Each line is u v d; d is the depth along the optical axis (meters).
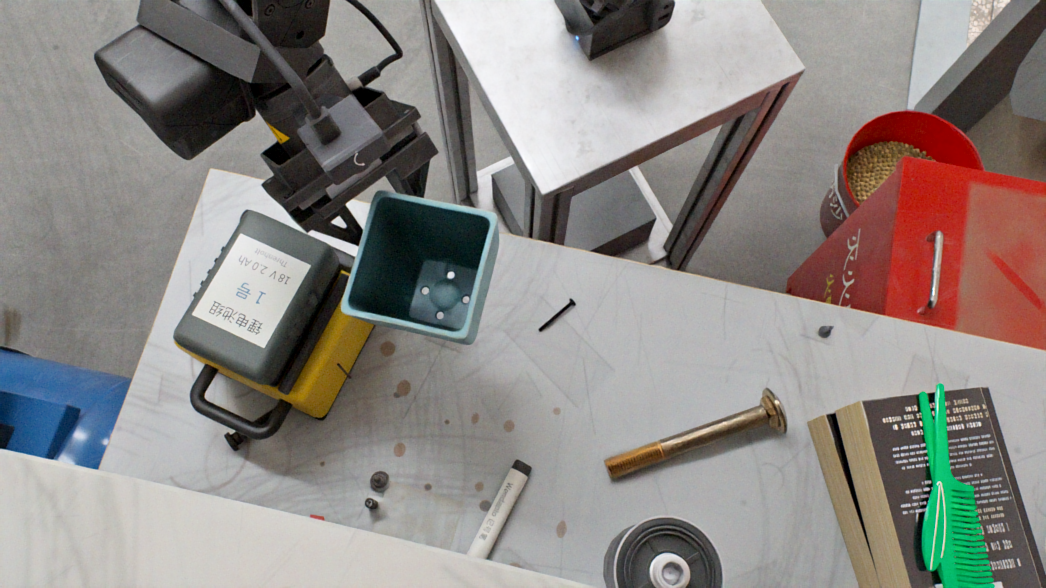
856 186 1.636
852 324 0.837
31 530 0.348
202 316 0.674
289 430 0.806
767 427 0.809
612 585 0.694
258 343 0.668
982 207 1.206
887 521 0.697
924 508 0.695
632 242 1.573
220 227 0.862
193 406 0.749
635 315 0.838
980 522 0.697
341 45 1.884
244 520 0.349
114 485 0.353
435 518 0.785
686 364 0.825
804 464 0.800
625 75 0.992
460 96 1.289
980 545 0.687
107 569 0.344
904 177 1.219
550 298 0.843
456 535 0.781
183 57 0.502
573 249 0.857
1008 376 0.824
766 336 0.833
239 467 0.797
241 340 0.669
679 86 0.988
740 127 1.112
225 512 0.350
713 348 0.830
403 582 0.342
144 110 0.504
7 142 1.815
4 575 0.343
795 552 0.778
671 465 0.799
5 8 1.902
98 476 0.354
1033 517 0.789
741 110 1.022
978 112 1.707
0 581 0.343
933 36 1.889
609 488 0.793
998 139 1.630
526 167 0.961
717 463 0.799
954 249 1.189
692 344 0.831
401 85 1.858
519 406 0.813
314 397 0.734
